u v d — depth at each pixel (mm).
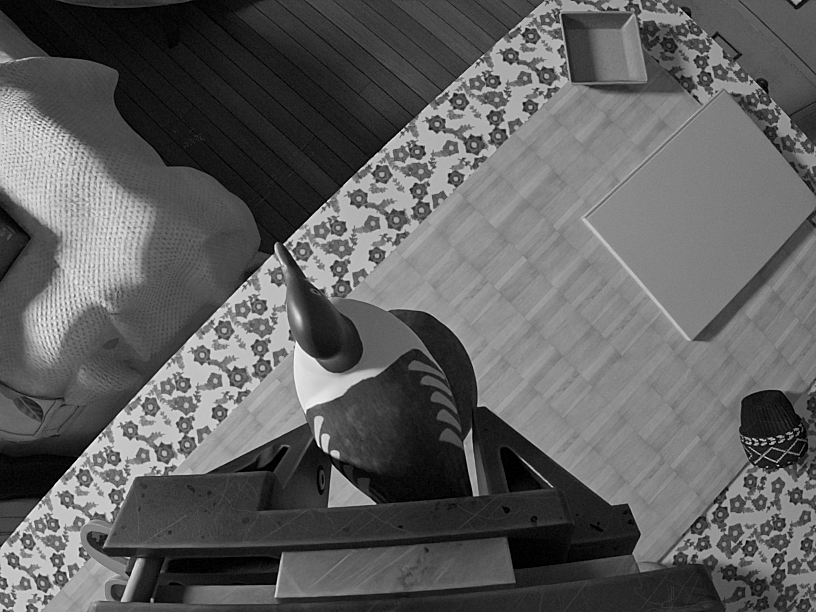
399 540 76
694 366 454
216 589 77
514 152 464
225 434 447
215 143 1254
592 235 460
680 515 446
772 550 447
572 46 466
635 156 465
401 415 109
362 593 71
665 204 452
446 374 143
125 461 447
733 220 452
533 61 472
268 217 1244
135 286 624
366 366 111
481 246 459
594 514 101
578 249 459
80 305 603
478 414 131
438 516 78
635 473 448
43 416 630
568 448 449
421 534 76
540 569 76
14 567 439
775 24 875
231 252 782
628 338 455
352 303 114
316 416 113
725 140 457
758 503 449
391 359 112
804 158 470
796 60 899
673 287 448
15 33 803
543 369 453
